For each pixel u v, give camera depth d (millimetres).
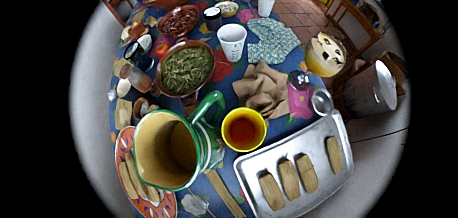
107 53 571
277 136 328
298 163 286
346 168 288
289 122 339
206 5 491
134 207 229
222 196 276
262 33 416
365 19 739
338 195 265
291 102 356
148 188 241
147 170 126
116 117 321
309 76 382
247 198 259
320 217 217
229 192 282
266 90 306
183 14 416
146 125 143
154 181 116
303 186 282
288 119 341
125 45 435
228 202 267
